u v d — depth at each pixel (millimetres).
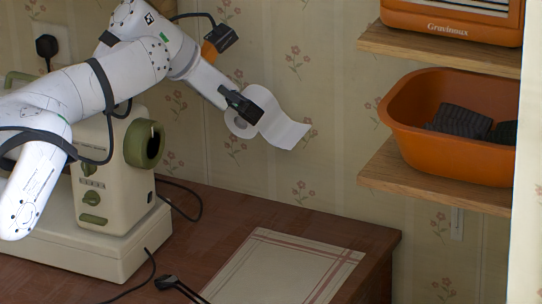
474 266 2664
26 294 2567
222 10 2636
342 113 2629
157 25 2451
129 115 2504
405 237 2701
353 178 2688
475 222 2616
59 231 2582
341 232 2689
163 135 2521
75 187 2539
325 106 2638
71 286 2581
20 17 2854
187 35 2514
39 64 2891
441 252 2681
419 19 2223
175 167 2865
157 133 2501
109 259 2549
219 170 2819
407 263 2728
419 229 2678
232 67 2687
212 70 2518
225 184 2829
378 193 2679
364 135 2631
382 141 2620
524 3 2142
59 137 2201
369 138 2629
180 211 2647
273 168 2758
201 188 2831
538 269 1658
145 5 2442
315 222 2719
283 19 2587
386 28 2268
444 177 2349
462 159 2300
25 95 2261
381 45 2227
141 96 2816
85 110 2330
